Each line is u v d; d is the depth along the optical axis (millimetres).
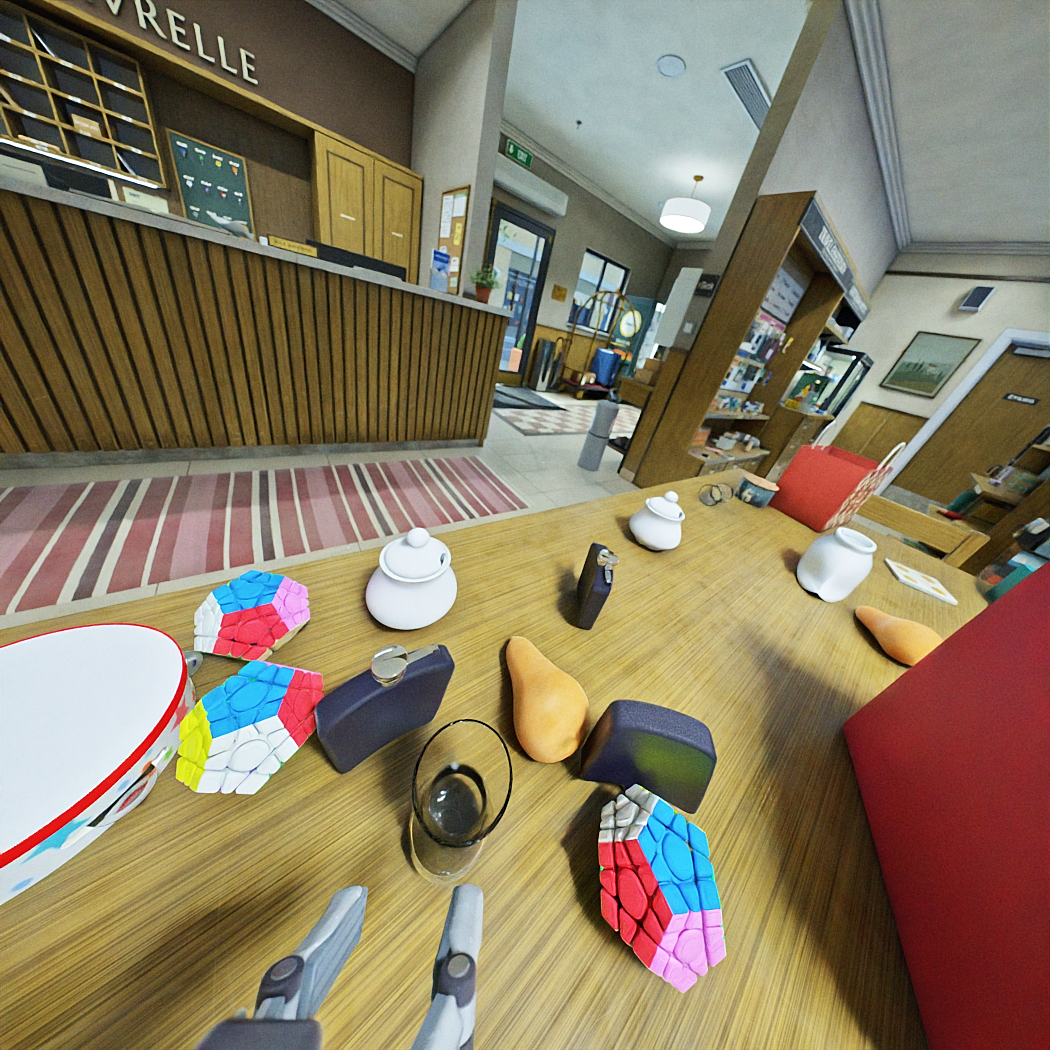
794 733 357
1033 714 224
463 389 2367
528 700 269
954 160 2482
